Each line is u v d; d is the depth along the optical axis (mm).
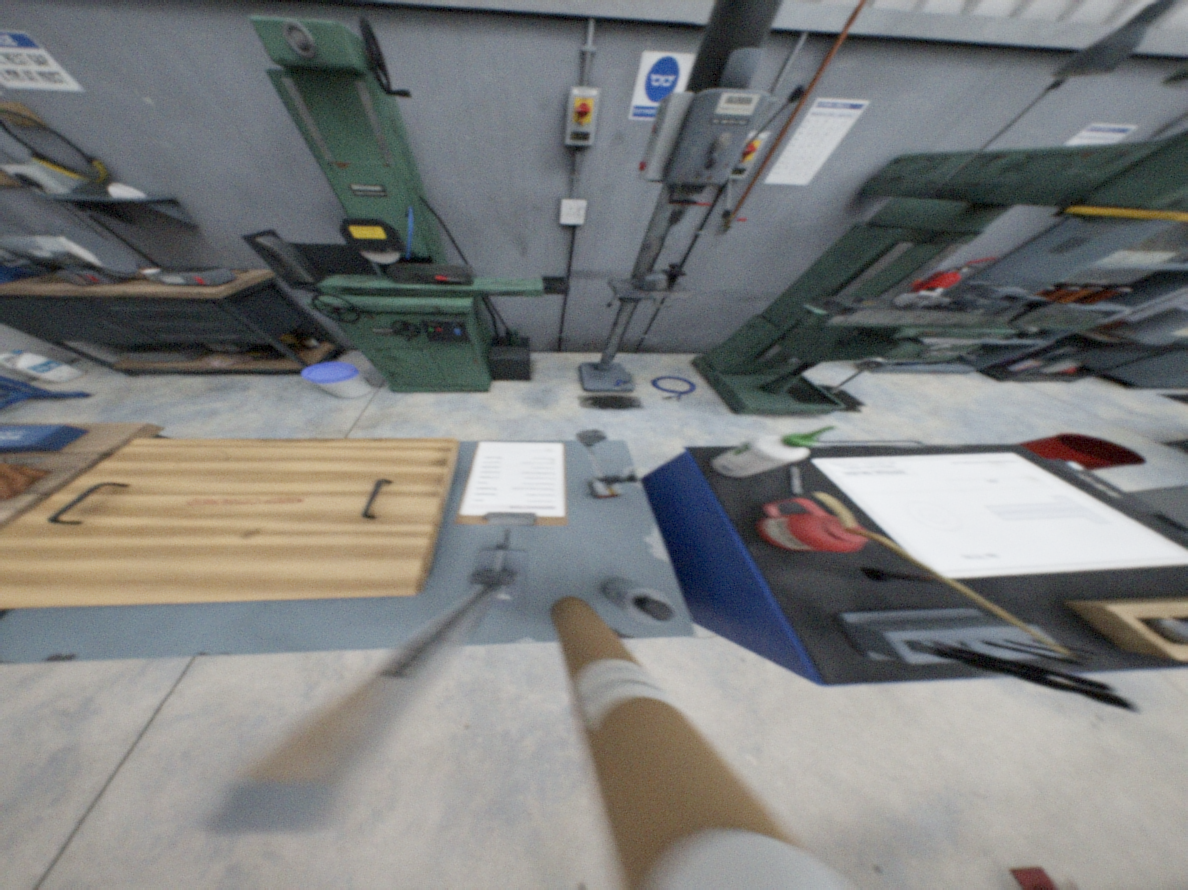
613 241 1575
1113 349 1896
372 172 1061
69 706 808
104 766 731
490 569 474
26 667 866
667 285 1348
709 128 800
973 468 522
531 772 744
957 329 1116
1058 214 833
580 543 540
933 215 1088
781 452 384
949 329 1113
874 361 1223
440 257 1462
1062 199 846
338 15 888
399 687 110
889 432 1816
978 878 649
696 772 110
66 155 1185
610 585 447
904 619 329
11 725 778
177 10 873
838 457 533
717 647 955
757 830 89
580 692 191
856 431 1813
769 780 746
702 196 1378
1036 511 455
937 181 1092
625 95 1060
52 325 1538
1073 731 831
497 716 819
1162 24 950
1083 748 806
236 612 441
